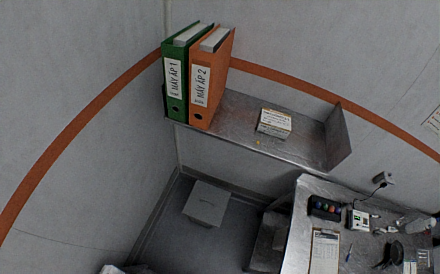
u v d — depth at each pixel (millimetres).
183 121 691
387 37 390
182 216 1686
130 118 737
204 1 580
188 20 662
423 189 730
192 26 596
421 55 344
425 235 726
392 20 340
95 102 505
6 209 238
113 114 617
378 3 332
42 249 357
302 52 596
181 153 1549
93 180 598
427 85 391
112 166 705
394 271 611
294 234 847
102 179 655
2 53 175
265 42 627
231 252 1496
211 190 1449
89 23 361
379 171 832
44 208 372
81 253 572
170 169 1537
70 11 289
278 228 1470
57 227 430
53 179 401
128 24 505
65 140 423
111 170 705
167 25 706
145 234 1361
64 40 313
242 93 849
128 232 1031
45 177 370
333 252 764
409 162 673
